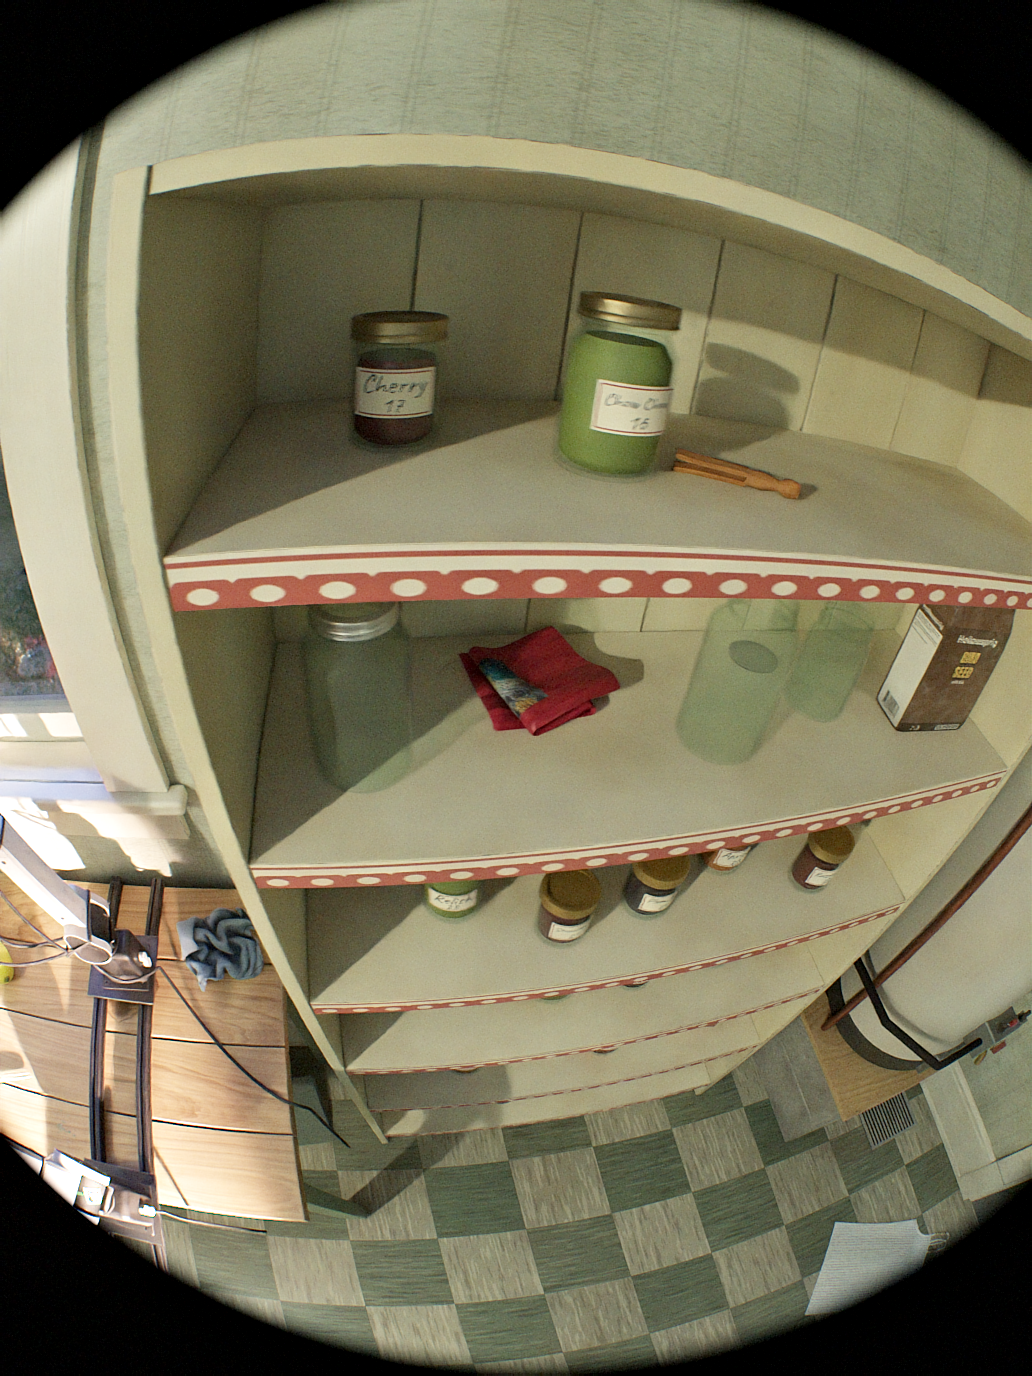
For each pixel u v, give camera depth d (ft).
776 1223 3.839
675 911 2.744
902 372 2.082
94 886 3.030
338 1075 2.834
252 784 1.754
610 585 1.254
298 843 1.661
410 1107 3.510
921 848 2.767
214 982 2.789
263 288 1.532
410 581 1.160
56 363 1.466
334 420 1.642
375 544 1.104
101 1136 1.835
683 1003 3.334
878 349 2.007
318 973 2.295
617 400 1.308
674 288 1.786
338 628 1.508
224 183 0.664
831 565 1.331
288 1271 3.070
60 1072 2.052
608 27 1.171
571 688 2.172
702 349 1.954
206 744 1.292
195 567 1.038
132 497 0.915
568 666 2.312
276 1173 2.039
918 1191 3.844
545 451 1.566
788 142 1.517
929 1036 3.497
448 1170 4.268
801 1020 4.701
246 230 1.242
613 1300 3.240
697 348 1.936
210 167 0.610
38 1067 2.012
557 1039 3.105
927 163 1.536
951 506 1.862
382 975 2.341
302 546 1.076
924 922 3.501
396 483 1.319
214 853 3.184
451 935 2.538
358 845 1.690
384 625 1.562
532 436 1.652
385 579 1.146
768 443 1.954
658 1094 4.676
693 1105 4.966
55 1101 1.901
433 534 1.151
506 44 1.193
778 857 3.029
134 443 0.859
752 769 2.095
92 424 1.710
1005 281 1.906
